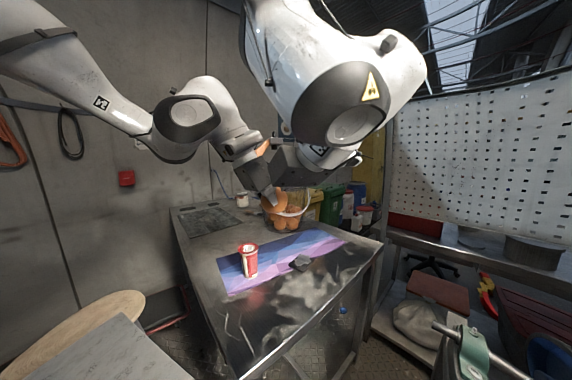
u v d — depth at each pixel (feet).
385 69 0.412
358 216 8.124
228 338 1.091
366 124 0.479
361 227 8.205
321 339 3.414
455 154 2.028
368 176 10.891
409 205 2.562
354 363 2.816
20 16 0.509
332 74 0.335
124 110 0.896
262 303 1.444
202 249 2.358
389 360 2.813
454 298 3.059
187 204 4.744
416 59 0.438
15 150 2.519
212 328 1.172
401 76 0.459
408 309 2.977
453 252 2.086
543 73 1.388
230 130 1.051
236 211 4.130
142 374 0.921
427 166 2.315
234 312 1.333
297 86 0.374
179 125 0.801
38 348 1.645
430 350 2.606
